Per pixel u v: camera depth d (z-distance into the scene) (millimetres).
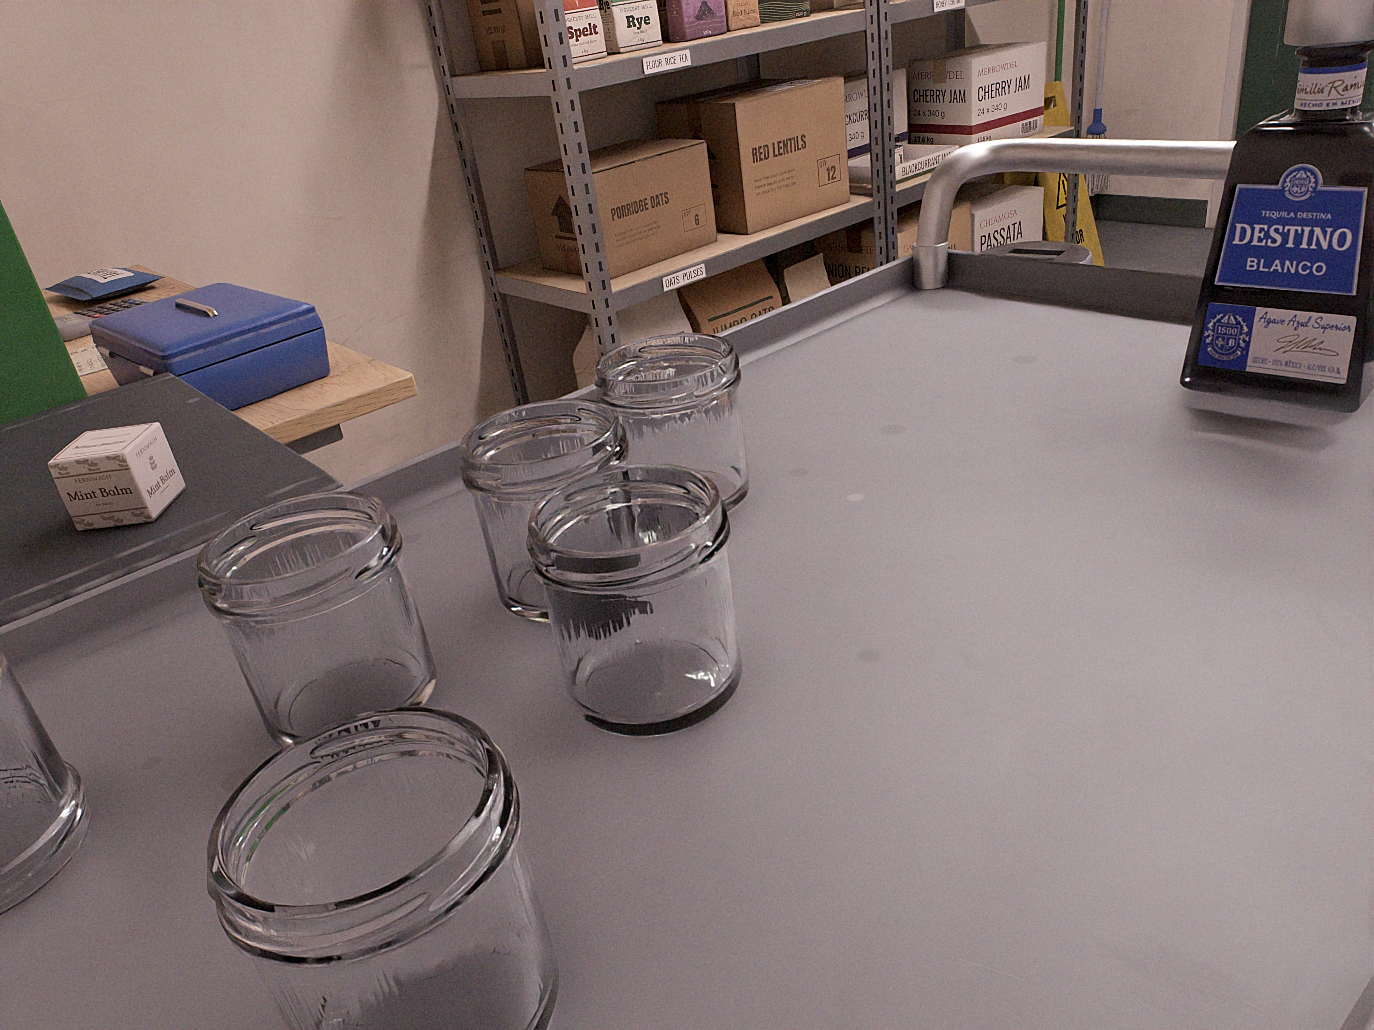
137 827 328
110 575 517
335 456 2256
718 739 328
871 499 456
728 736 328
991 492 447
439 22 2120
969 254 706
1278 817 270
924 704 329
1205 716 307
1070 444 477
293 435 1002
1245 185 454
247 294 1129
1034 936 248
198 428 697
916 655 352
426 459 514
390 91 2102
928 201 700
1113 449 467
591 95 2410
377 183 2140
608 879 282
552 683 367
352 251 2147
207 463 636
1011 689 330
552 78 1860
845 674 348
